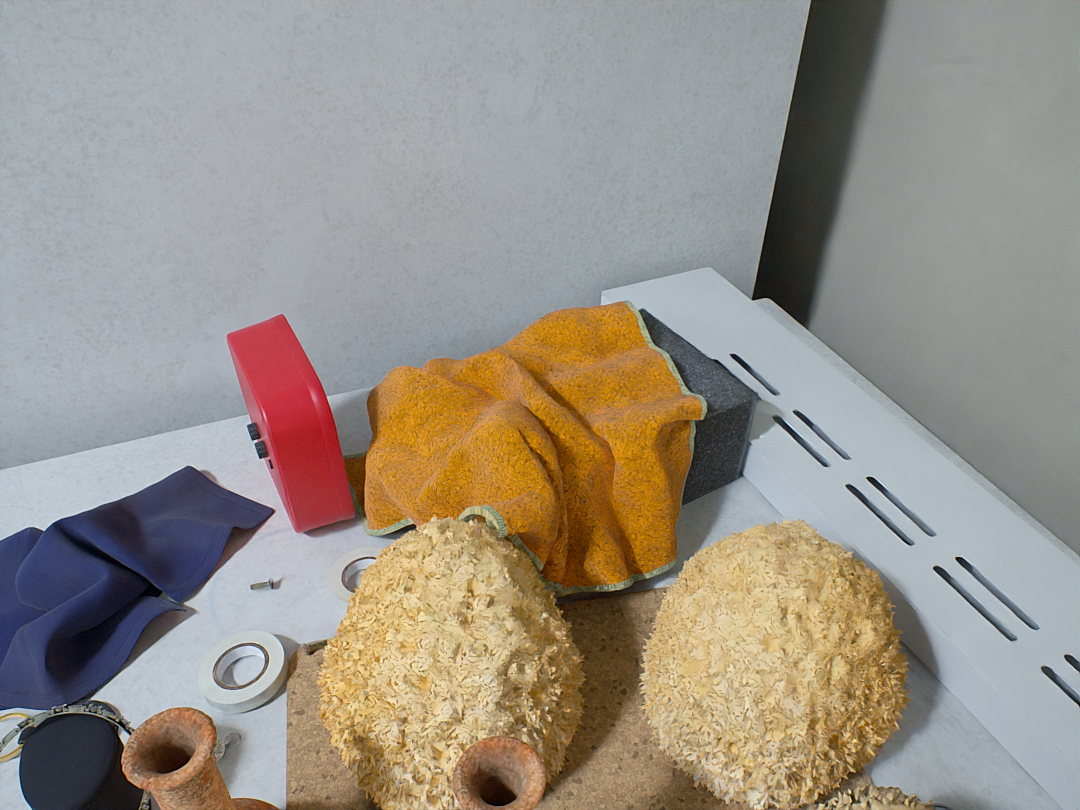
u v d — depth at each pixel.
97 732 0.404
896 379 0.926
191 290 0.645
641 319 0.626
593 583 0.526
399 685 0.405
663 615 0.477
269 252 0.653
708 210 0.799
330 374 0.735
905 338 0.901
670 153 0.747
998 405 0.813
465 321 0.760
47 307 0.610
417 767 0.410
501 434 0.490
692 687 0.431
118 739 0.407
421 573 0.427
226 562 0.566
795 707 0.409
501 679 0.404
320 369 0.728
